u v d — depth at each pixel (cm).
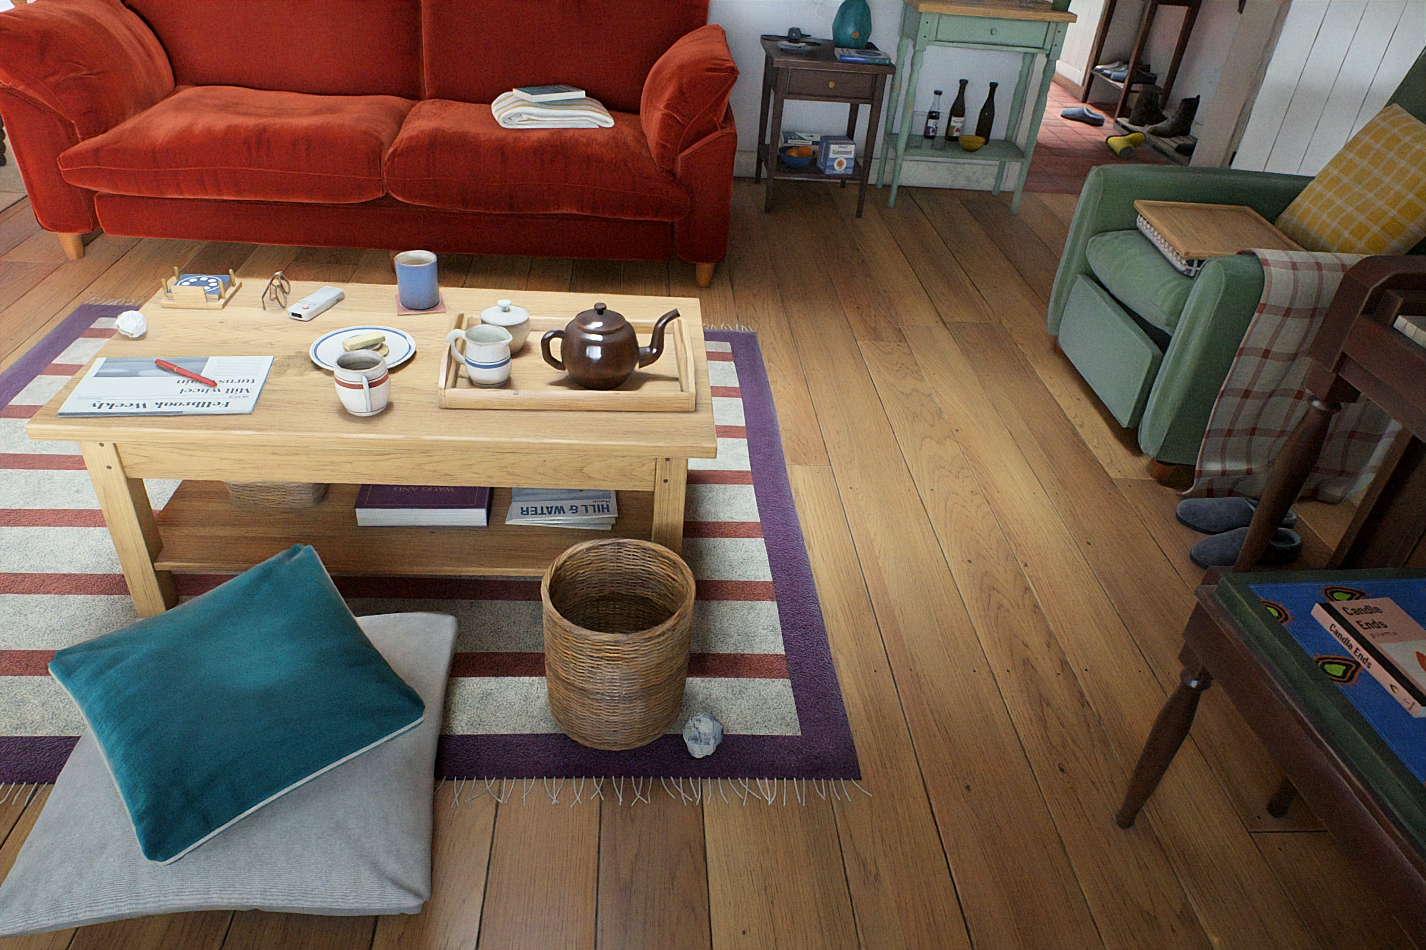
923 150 405.9
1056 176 474.5
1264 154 435.3
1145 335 251.4
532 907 141.1
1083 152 515.9
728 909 143.1
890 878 149.4
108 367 167.6
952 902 146.8
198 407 159.3
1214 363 227.2
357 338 177.0
